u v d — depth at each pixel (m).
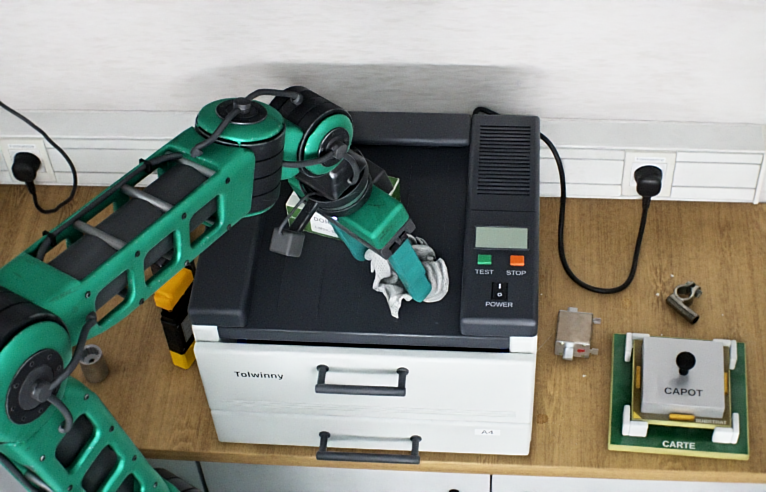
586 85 1.751
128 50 1.771
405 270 1.426
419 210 1.612
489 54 1.725
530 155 1.618
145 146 1.837
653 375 1.642
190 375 1.753
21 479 1.187
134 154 1.851
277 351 1.520
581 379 1.715
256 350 1.522
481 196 1.581
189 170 1.165
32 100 1.857
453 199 1.621
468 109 1.803
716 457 1.624
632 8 1.647
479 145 1.634
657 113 1.778
